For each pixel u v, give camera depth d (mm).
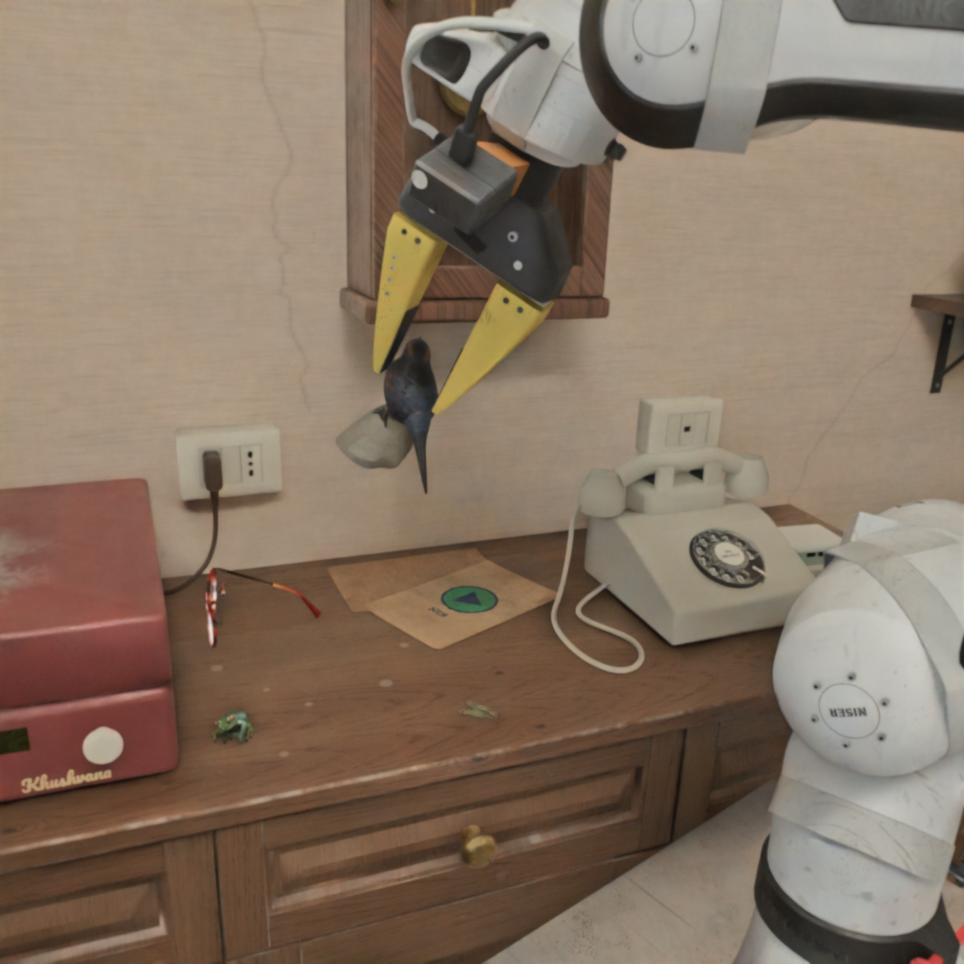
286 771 763
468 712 853
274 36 982
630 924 748
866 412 1470
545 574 1152
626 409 1300
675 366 1307
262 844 760
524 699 880
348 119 1020
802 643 474
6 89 908
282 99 1005
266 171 1023
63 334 1000
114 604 708
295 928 801
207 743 795
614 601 1087
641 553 1023
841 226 1336
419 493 1222
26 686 674
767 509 1406
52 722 691
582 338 1238
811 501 1488
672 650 980
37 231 959
